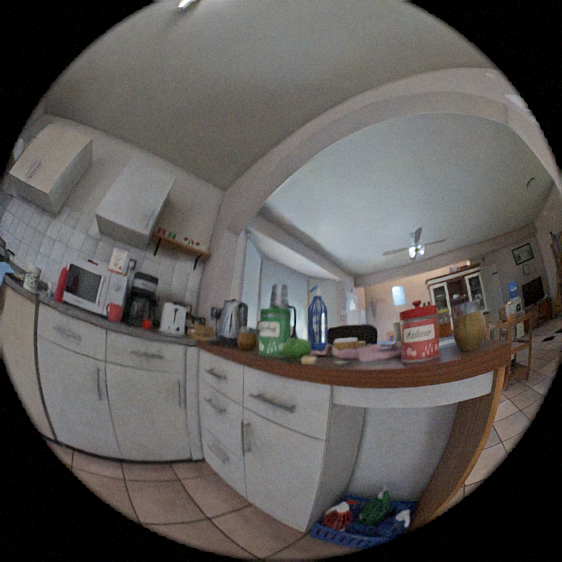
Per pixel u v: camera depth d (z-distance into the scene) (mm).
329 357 478
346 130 942
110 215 721
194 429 581
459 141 759
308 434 290
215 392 596
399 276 3756
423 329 243
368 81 648
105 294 600
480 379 110
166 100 747
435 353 216
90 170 698
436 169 1221
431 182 1415
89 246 745
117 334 508
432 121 744
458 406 208
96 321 430
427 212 1916
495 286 1815
